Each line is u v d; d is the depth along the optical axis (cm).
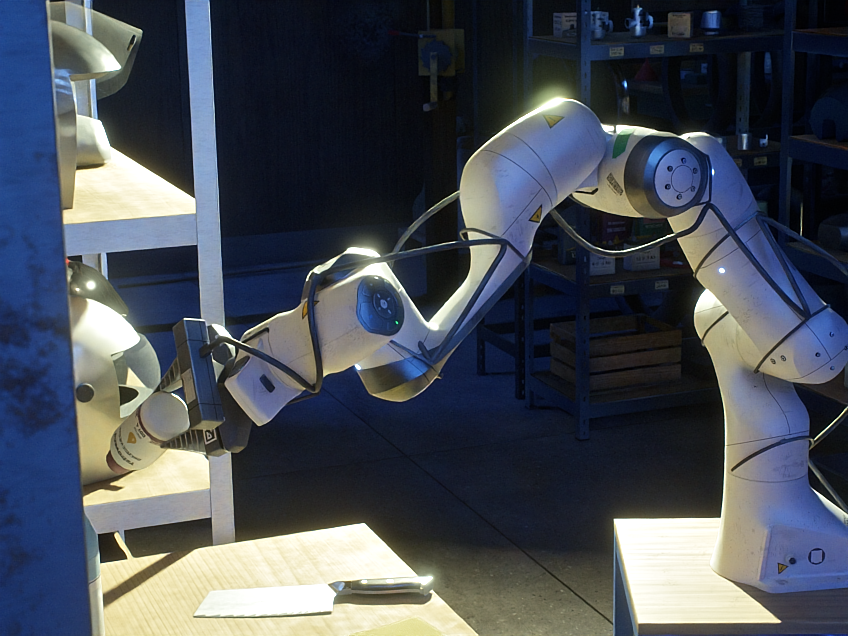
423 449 570.4
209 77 232.9
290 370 180.5
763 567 221.6
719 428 586.7
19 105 91.7
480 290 189.6
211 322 240.5
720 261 211.1
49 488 96.9
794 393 225.3
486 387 643.2
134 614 217.0
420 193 878.3
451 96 758.4
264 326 184.5
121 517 242.1
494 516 505.8
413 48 884.1
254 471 551.4
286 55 860.1
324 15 862.9
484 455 562.8
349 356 179.7
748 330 213.9
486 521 503.2
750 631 211.5
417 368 187.9
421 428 593.7
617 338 582.0
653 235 583.4
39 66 91.7
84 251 232.0
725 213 208.1
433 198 776.3
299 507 517.0
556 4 908.2
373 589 220.0
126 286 829.6
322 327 178.6
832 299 608.7
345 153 882.8
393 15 876.2
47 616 98.5
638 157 196.8
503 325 661.7
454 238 783.9
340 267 182.2
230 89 853.3
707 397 590.7
